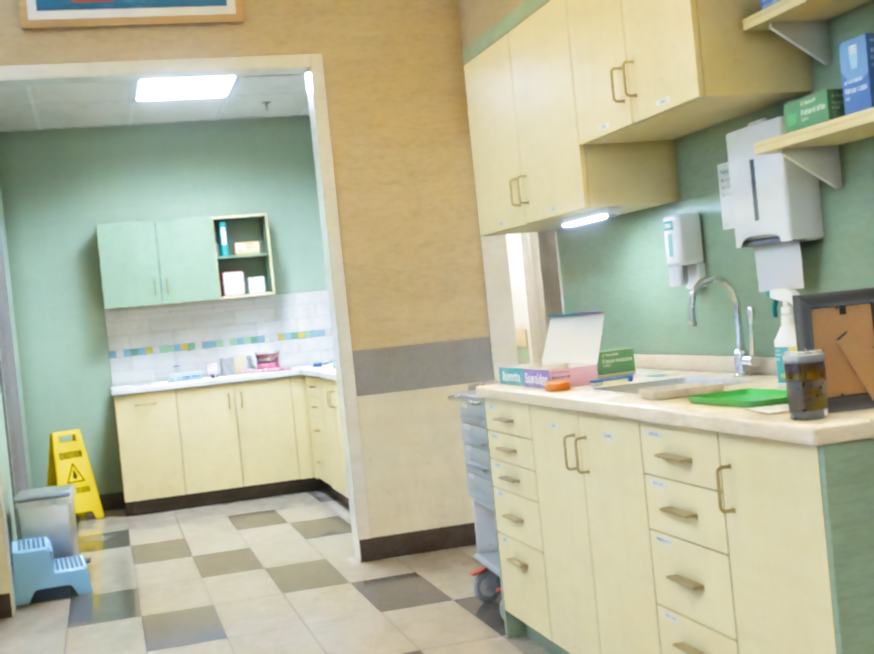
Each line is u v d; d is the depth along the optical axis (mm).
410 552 5863
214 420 8145
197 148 8660
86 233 8447
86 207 8448
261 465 8229
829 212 3144
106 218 8484
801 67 3148
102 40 5495
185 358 8617
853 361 2423
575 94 3824
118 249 8194
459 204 5953
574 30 3780
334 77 5787
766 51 3121
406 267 5877
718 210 3695
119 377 8492
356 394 5798
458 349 5942
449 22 5946
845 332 2423
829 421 2290
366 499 5807
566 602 3638
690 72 3098
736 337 3539
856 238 3044
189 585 5665
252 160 8767
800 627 2382
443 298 5926
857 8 2947
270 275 8595
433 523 5902
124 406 7986
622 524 3174
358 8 5822
